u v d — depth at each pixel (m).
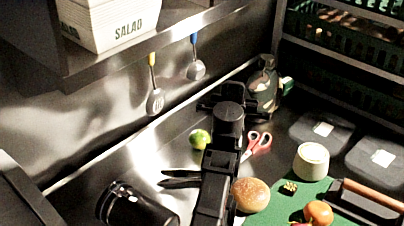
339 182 1.157
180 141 1.292
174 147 1.270
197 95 1.311
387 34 1.429
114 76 1.049
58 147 1.007
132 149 1.162
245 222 1.056
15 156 0.924
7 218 0.761
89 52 0.625
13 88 0.850
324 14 1.542
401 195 1.134
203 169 0.814
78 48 0.634
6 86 0.837
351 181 1.078
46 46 0.560
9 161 0.831
